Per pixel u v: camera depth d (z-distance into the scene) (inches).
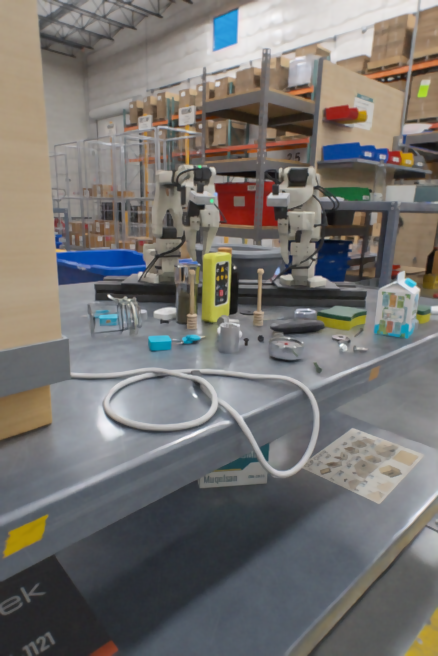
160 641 27.04
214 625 28.12
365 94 130.09
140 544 34.52
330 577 31.98
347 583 31.53
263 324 34.77
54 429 17.71
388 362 28.20
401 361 29.56
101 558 33.11
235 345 27.60
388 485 42.79
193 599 29.88
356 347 28.22
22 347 15.03
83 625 25.10
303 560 33.41
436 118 466.21
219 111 134.90
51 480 14.46
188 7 767.30
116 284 41.63
